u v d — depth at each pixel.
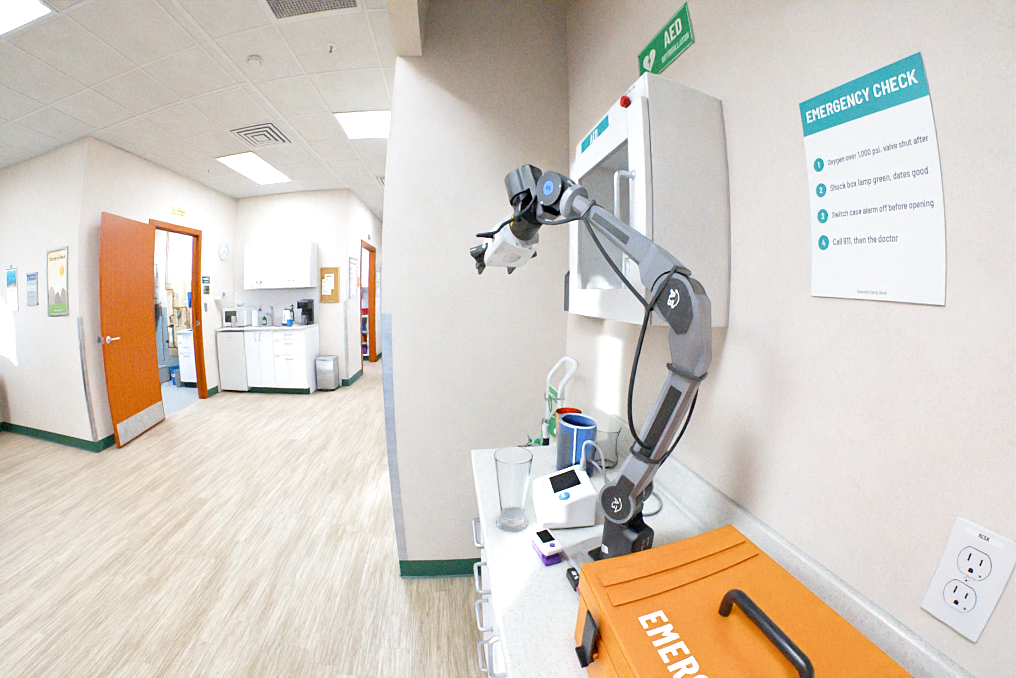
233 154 2.831
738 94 0.485
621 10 0.856
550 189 0.543
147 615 0.757
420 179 1.348
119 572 0.860
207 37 1.170
